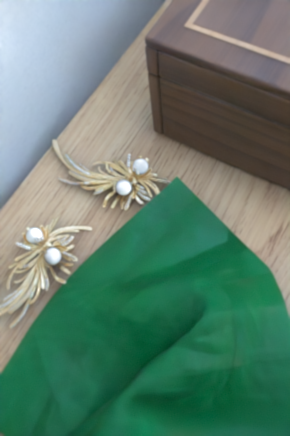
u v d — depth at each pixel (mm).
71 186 412
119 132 432
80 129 437
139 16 512
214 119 365
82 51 449
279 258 371
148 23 487
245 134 361
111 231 392
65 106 466
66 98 461
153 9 532
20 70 386
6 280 380
